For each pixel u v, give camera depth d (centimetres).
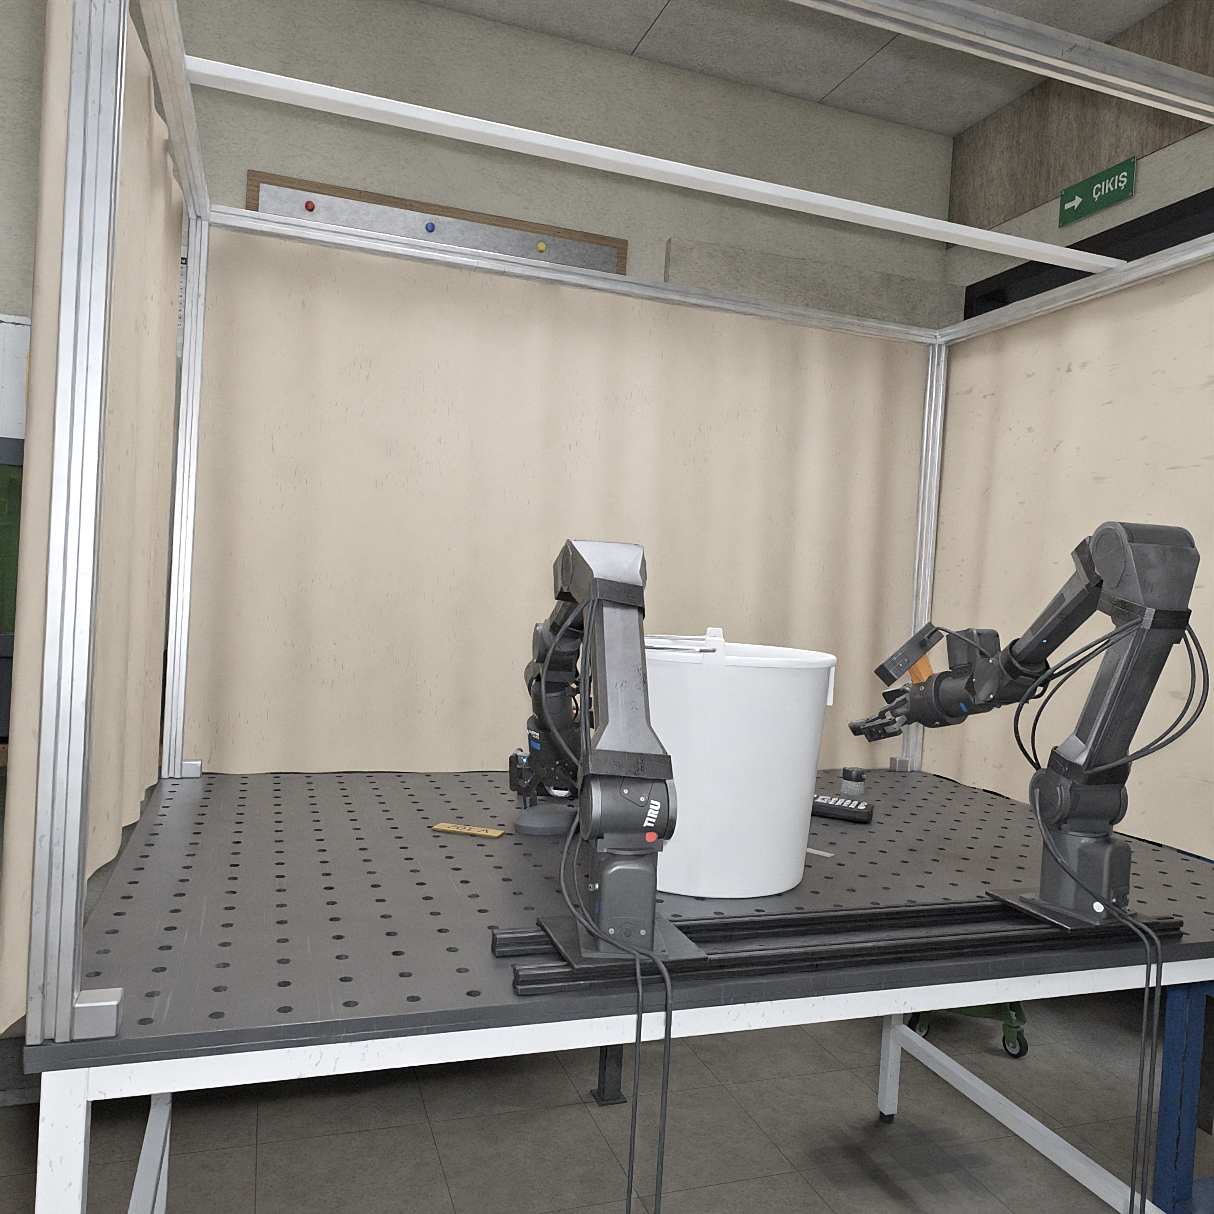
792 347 198.0
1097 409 168.7
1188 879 133.2
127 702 127.3
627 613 98.0
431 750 175.4
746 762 111.5
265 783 158.6
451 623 175.8
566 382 182.5
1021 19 94.8
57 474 68.9
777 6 244.3
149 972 83.4
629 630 97.2
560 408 182.2
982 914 110.0
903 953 96.3
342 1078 211.7
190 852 118.5
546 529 181.6
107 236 69.4
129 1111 194.3
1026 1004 273.4
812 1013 92.5
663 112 274.7
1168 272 153.9
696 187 139.4
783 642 200.5
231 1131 189.5
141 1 95.9
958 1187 185.0
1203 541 148.3
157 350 130.3
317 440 167.4
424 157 253.3
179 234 151.9
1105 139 249.6
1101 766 103.0
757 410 195.4
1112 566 99.9
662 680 112.2
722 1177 184.0
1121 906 104.6
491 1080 214.6
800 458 200.1
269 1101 200.9
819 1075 225.6
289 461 166.6
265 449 164.7
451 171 255.8
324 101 120.3
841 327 196.2
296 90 118.4
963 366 201.6
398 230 250.2
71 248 68.6
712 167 280.3
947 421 205.8
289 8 241.1
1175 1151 154.9
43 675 69.1
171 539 190.2
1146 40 239.1
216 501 163.5
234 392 163.0
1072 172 259.6
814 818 156.8
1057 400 177.5
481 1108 203.0
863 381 203.4
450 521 175.2
